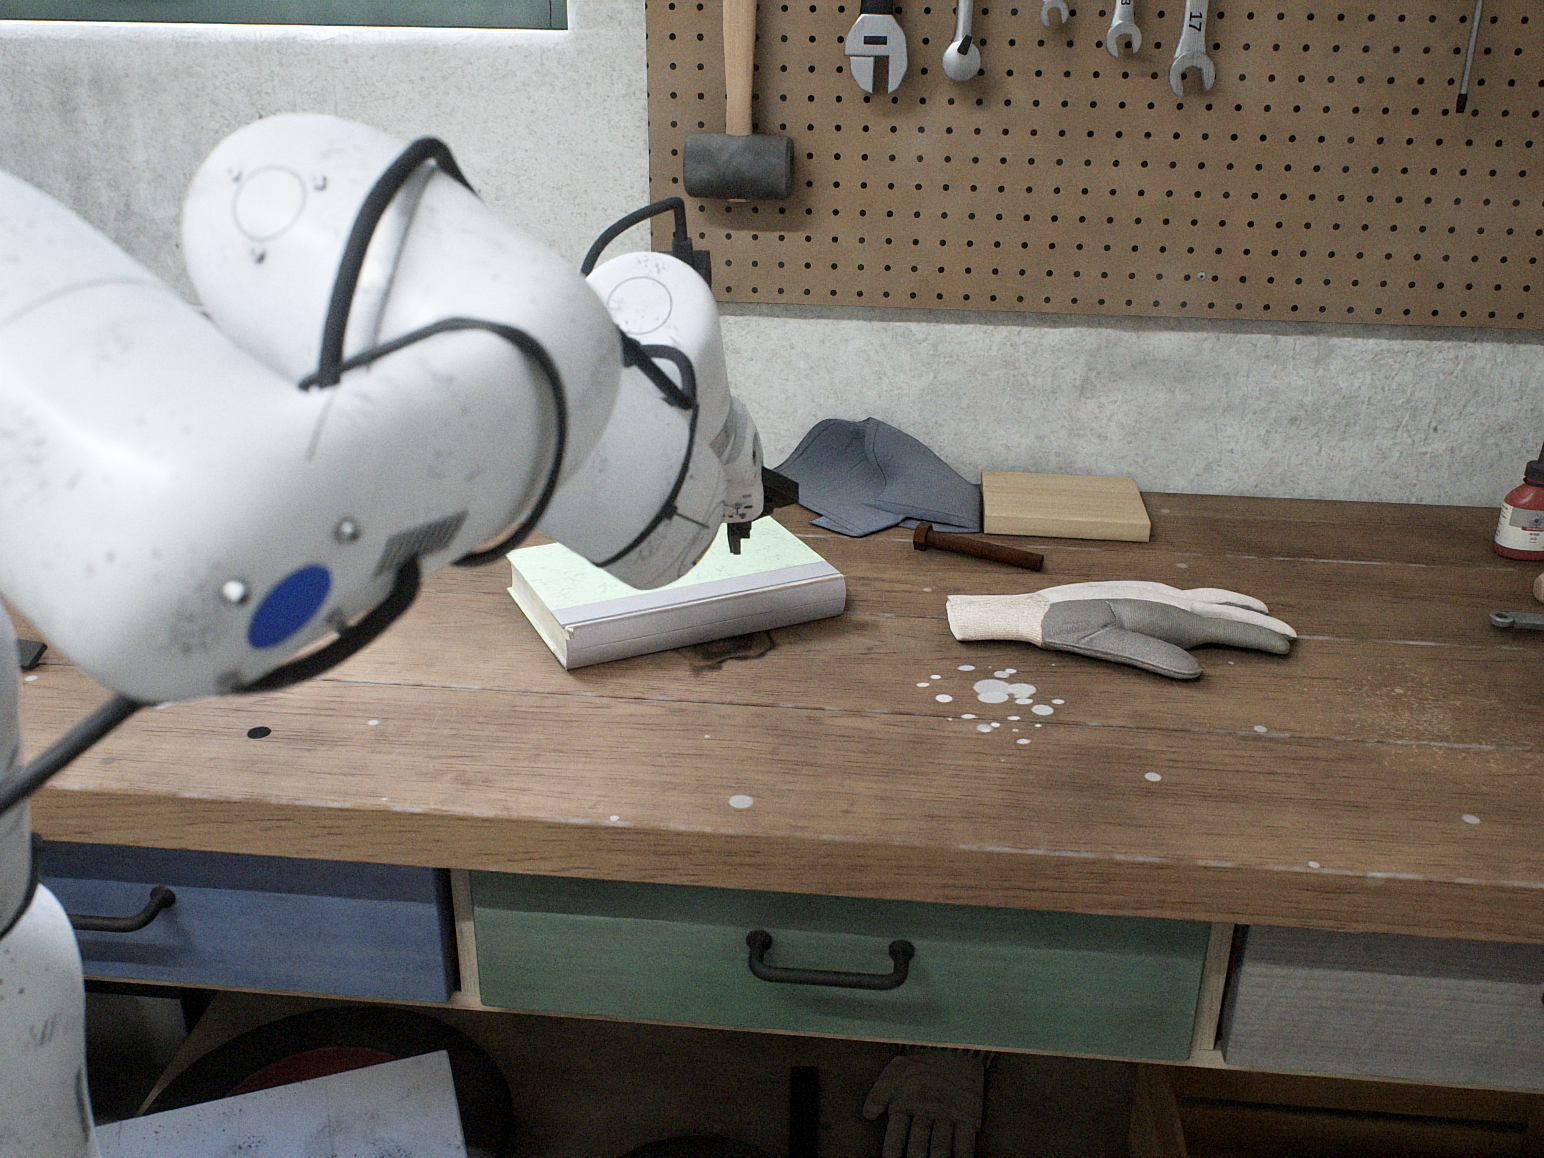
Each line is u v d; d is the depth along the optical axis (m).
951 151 1.315
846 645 1.120
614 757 0.964
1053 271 1.350
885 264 1.363
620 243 1.405
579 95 1.352
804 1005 0.988
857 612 1.176
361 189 0.419
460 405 0.376
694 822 0.894
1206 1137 1.537
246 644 0.345
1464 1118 1.492
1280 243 1.319
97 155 1.421
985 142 1.309
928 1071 1.620
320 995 1.052
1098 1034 0.973
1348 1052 0.958
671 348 0.661
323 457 0.339
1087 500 1.358
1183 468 1.440
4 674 0.403
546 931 0.984
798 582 1.139
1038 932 0.944
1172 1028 0.964
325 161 0.423
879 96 1.302
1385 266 1.318
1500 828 0.898
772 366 1.440
